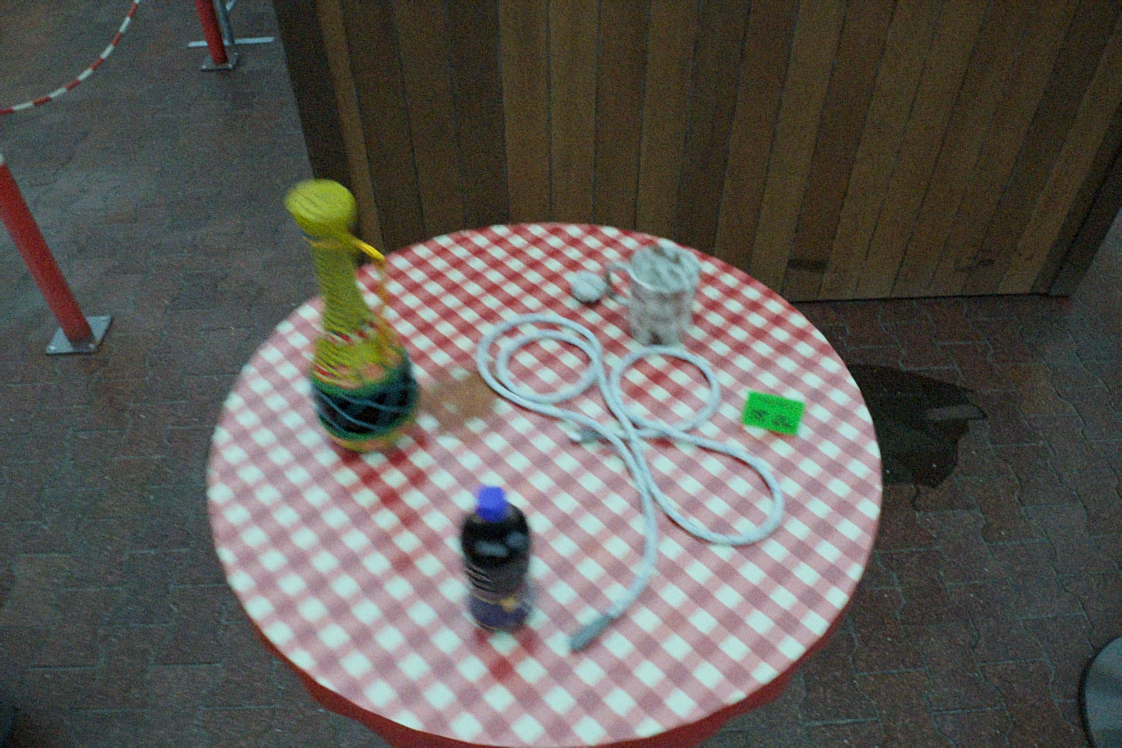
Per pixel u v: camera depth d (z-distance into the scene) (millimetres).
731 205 2337
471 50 1976
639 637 719
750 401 874
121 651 1820
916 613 1874
